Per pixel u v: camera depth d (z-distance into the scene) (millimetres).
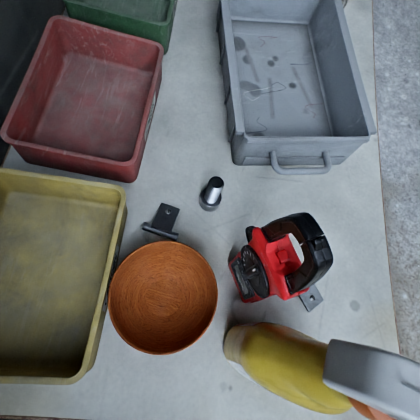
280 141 419
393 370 147
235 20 584
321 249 222
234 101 429
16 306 368
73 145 449
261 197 467
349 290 436
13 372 316
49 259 390
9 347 353
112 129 467
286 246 291
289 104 534
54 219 408
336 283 436
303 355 241
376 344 415
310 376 230
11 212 404
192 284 391
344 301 429
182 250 379
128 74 506
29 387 347
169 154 471
